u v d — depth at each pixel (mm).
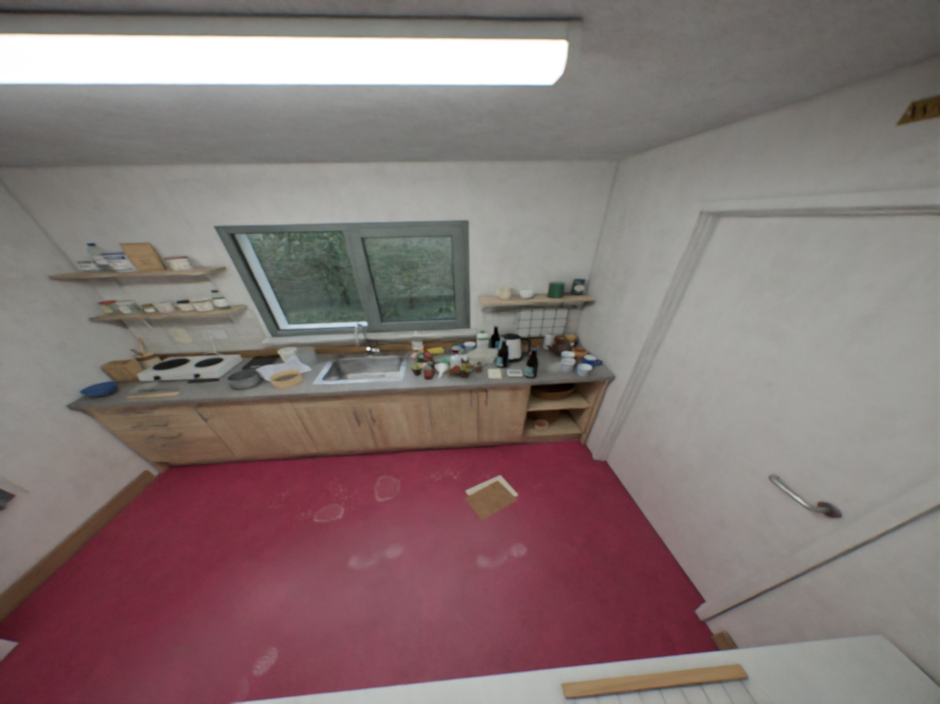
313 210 1630
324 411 1842
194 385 1790
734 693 626
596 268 1911
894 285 701
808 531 917
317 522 1734
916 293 670
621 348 1713
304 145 1147
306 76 476
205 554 1579
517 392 1862
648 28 473
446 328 2166
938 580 636
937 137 590
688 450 1361
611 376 1785
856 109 698
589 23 457
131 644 1246
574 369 1877
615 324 1753
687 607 1323
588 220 1769
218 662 1189
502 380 1769
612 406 1833
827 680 640
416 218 1693
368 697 631
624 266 1621
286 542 1629
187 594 1410
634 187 1487
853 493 805
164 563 1541
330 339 2050
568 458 2151
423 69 467
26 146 1073
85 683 1142
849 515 818
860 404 777
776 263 942
